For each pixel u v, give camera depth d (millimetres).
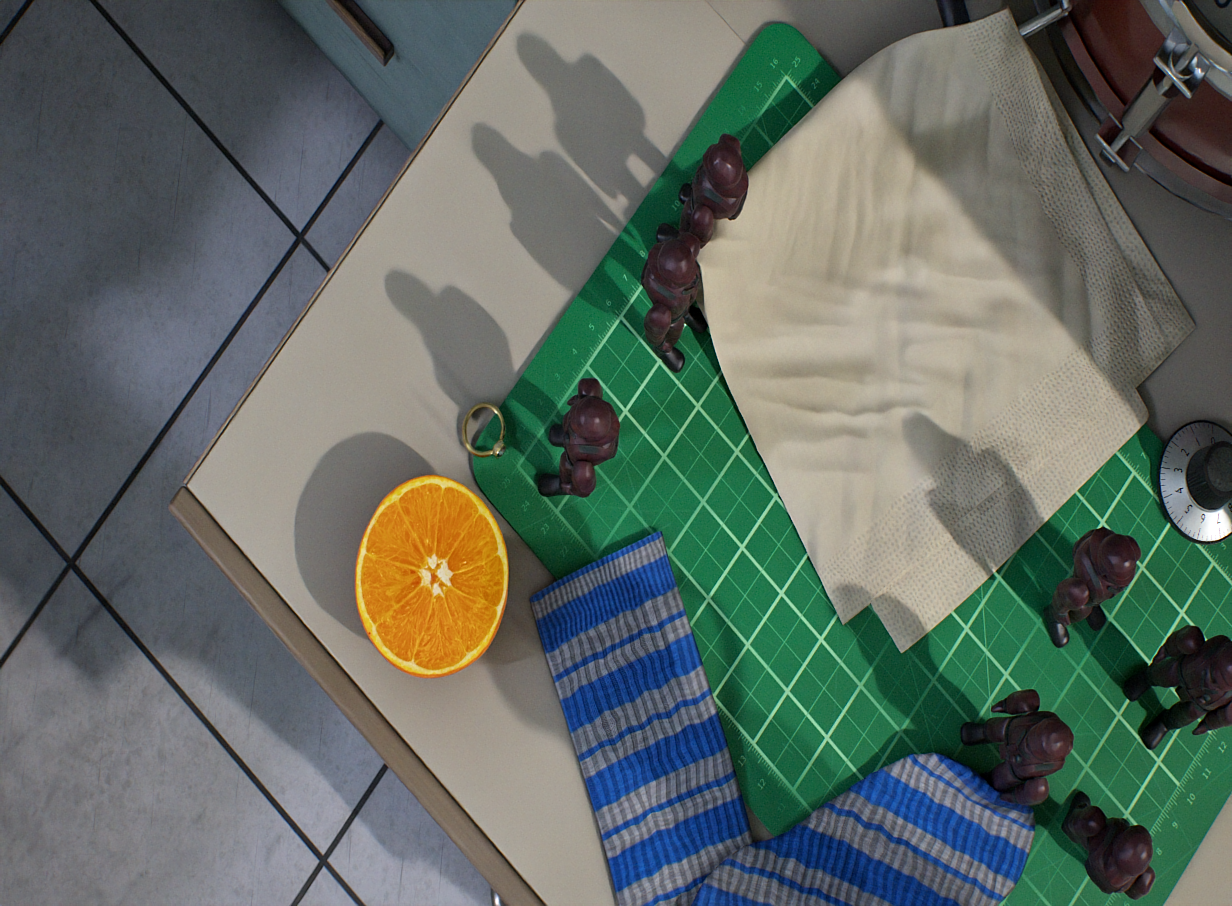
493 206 944
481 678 911
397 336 932
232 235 1754
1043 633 926
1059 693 923
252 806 1684
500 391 931
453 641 881
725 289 923
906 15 970
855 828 903
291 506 918
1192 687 864
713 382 935
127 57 1772
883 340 938
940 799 907
